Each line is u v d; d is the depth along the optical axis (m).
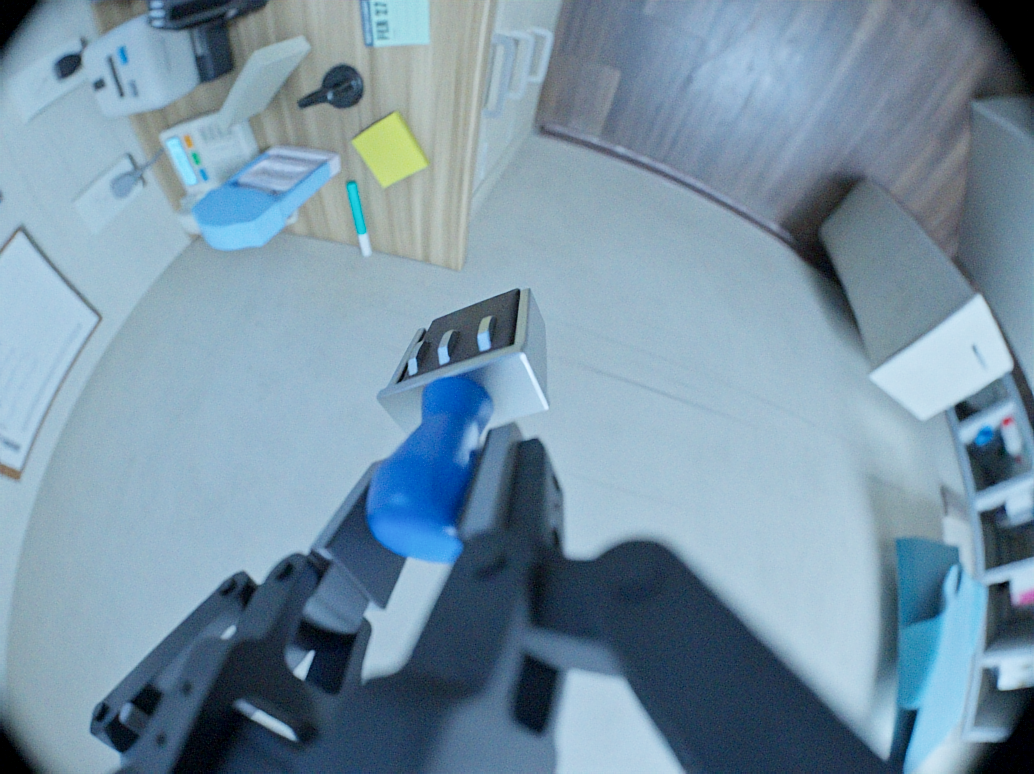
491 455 0.068
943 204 0.421
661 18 0.477
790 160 0.658
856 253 0.613
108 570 0.205
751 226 0.823
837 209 0.688
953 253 0.500
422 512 0.058
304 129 0.311
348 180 0.379
